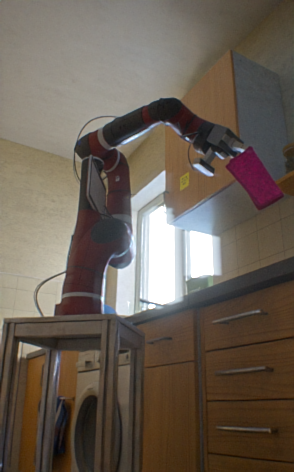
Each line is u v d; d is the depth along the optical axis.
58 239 3.425
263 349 1.115
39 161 3.567
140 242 3.519
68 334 1.165
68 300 1.306
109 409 1.063
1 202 3.280
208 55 2.620
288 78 2.081
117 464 1.619
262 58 2.297
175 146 2.280
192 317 1.390
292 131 1.984
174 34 2.474
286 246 1.871
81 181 1.507
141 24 2.410
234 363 1.200
